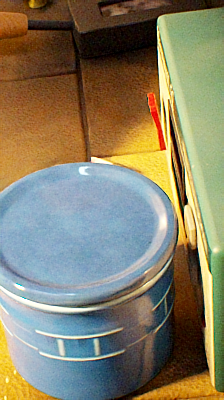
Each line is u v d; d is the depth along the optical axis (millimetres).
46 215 608
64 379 604
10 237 598
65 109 846
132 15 890
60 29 906
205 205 548
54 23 903
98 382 602
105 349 584
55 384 610
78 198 615
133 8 904
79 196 617
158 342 606
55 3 976
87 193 618
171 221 585
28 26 900
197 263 596
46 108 851
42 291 557
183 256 700
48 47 920
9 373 644
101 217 600
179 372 626
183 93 624
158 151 795
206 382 618
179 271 690
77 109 844
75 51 914
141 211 599
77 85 872
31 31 944
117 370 598
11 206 618
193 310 662
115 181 622
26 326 588
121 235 586
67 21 906
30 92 871
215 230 531
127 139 806
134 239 582
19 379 640
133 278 556
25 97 867
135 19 884
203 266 562
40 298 558
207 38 666
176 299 672
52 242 590
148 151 796
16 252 588
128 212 600
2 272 572
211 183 559
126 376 604
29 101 862
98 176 628
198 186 561
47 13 965
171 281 599
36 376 616
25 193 625
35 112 849
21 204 618
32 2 977
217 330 557
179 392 616
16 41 935
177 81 635
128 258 572
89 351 584
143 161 782
